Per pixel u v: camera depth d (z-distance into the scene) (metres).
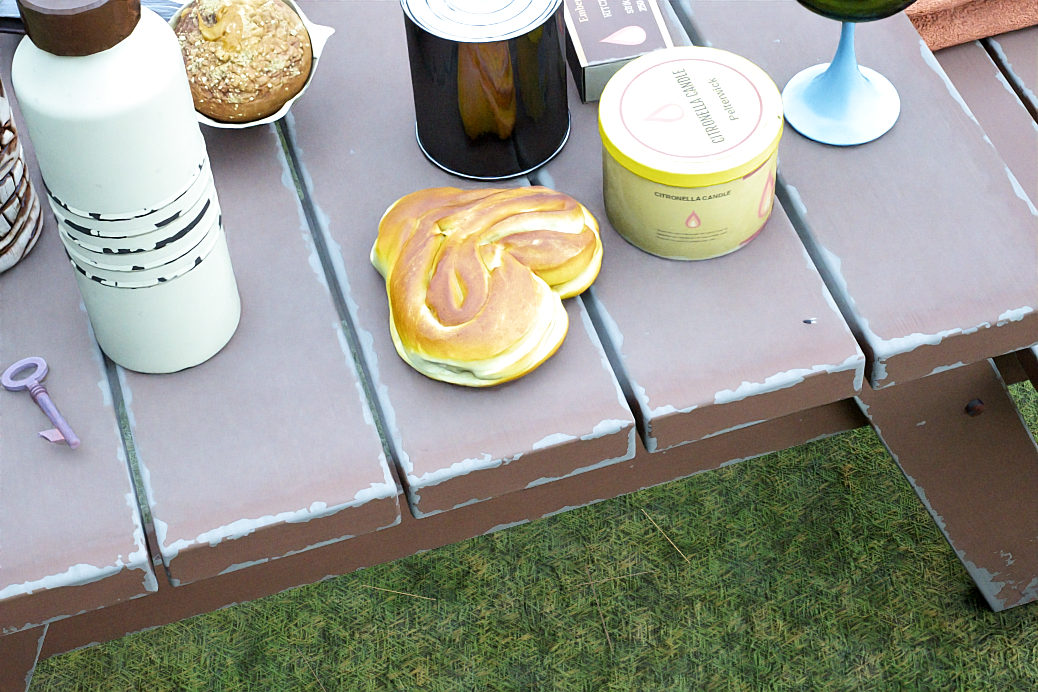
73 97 1.035
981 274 1.220
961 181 1.271
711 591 1.956
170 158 1.082
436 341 1.154
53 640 1.564
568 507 1.641
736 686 1.887
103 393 1.197
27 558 1.124
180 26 1.294
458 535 1.624
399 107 1.340
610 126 1.204
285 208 1.287
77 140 1.050
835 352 1.188
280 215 1.283
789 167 1.286
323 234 1.272
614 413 1.167
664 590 1.959
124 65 1.037
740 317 1.209
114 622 1.571
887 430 1.628
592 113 1.328
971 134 1.297
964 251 1.233
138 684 1.921
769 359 1.187
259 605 1.971
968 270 1.223
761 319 1.207
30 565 1.120
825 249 1.240
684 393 1.174
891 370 1.201
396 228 1.210
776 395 1.185
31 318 1.238
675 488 2.036
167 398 1.192
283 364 1.204
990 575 1.862
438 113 1.259
